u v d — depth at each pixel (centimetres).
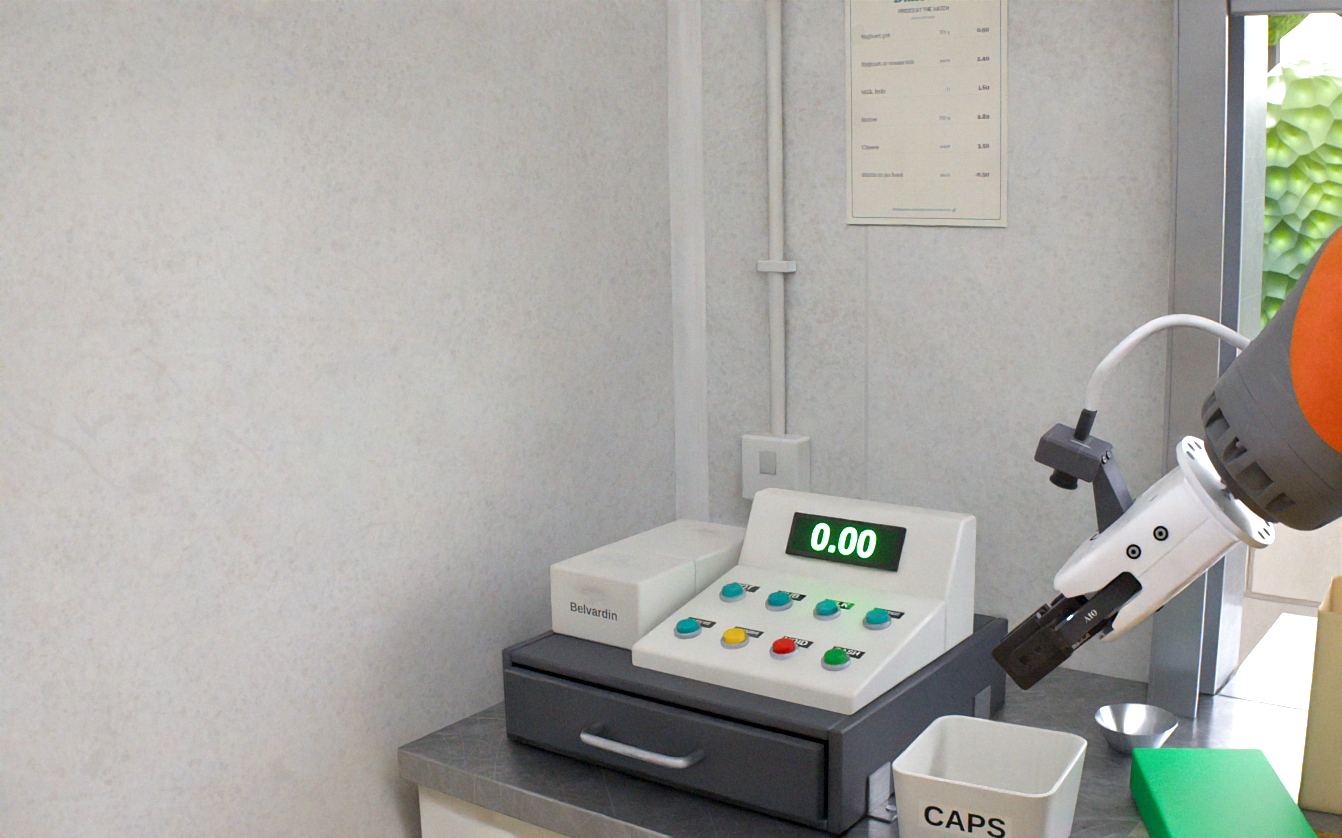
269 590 133.1
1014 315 158.0
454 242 149.0
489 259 153.7
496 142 152.6
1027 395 158.7
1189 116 133.9
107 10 111.9
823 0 165.1
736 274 179.4
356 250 137.9
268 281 129.4
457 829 140.9
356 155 136.5
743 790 124.8
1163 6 141.5
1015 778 122.2
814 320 173.7
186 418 123.4
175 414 122.4
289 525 134.5
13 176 106.9
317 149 132.4
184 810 126.8
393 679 147.9
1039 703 150.5
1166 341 148.0
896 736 128.2
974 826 110.9
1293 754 133.8
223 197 124.2
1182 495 71.9
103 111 112.9
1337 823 118.5
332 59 132.6
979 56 154.4
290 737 136.9
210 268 123.9
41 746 113.8
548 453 165.2
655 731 129.8
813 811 120.6
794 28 168.1
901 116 161.5
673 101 177.6
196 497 125.2
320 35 131.0
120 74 113.8
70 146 110.8
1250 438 69.0
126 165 115.5
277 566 133.7
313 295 134.1
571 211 164.1
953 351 163.3
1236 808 113.5
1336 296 65.1
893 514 142.5
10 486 109.6
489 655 160.1
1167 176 144.7
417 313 145.7
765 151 173.6
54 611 114.0
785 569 147.6
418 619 150.2
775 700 126.9
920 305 164.8
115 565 118.7
